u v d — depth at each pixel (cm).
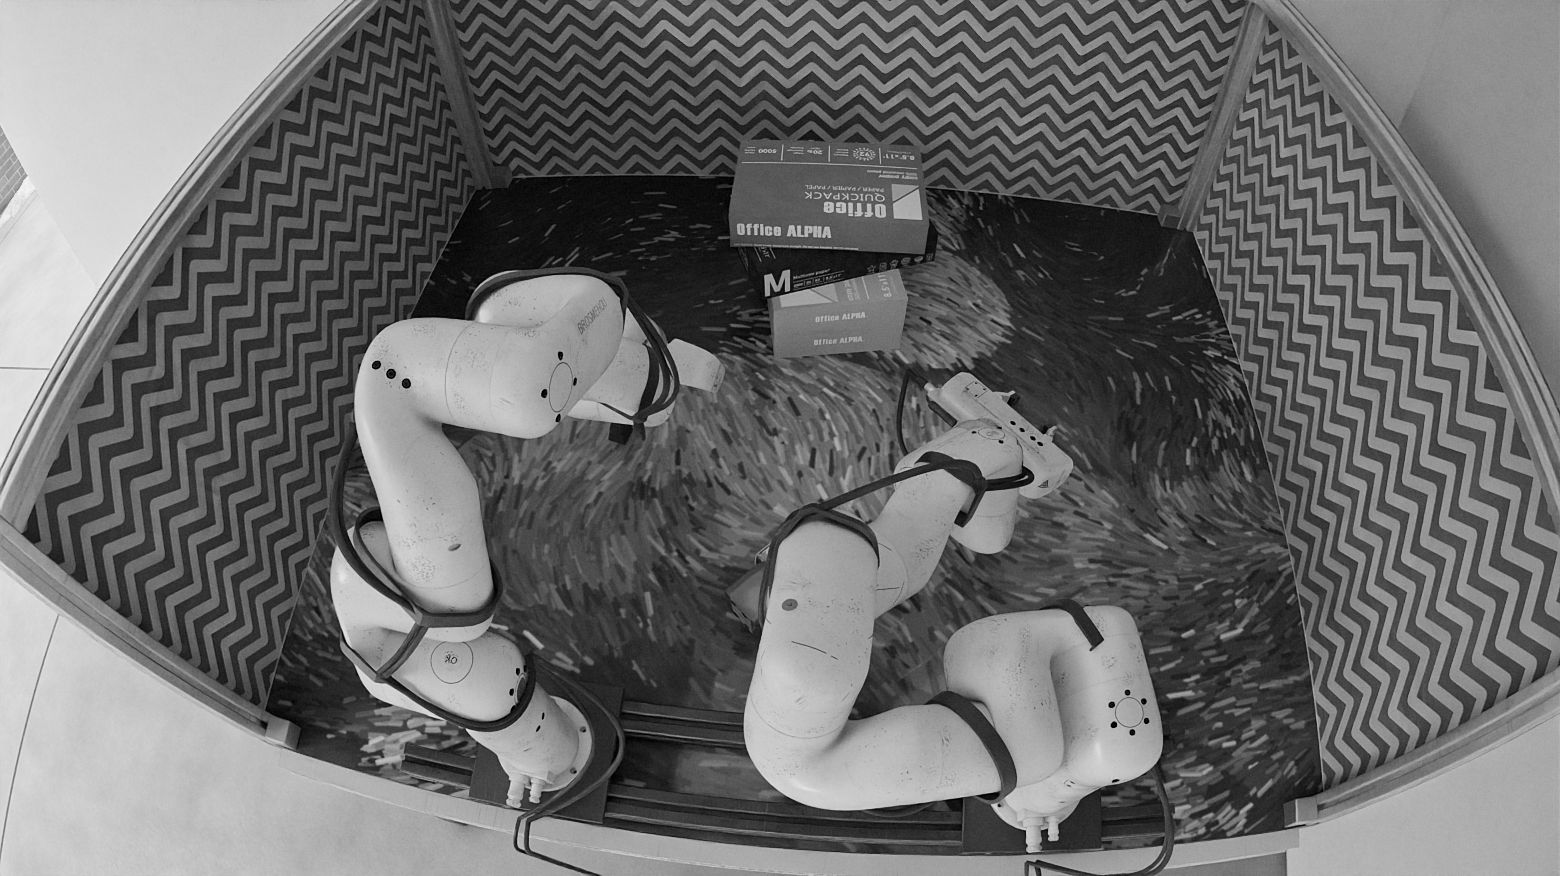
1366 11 106.1
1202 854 85.4
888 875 87.7
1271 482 117.8
